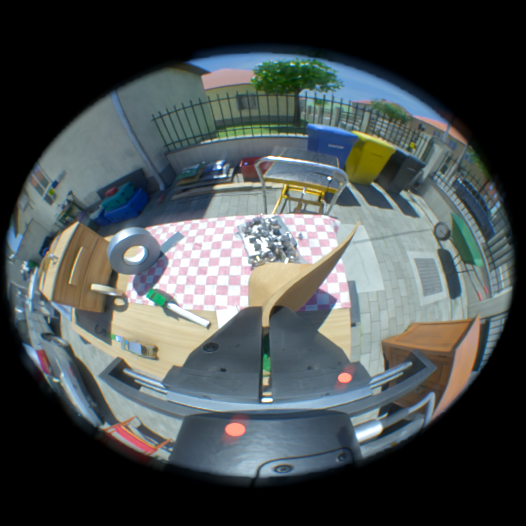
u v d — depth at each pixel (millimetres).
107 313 349
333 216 1391
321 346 61
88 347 853
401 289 1013
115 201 1281
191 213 1536
